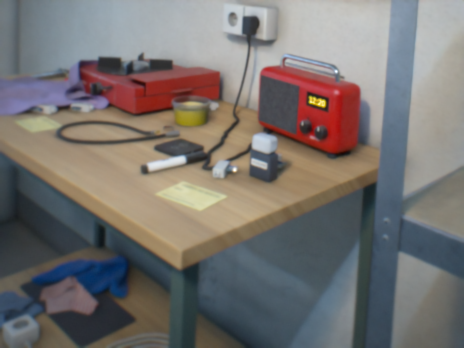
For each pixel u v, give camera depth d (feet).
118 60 5.213
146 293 5.670
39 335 4.965
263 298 4.989
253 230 2.846
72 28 7.183
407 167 3.958
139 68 5.139
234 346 4.963
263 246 4.965
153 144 3.884
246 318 5.149
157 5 5.915
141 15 6.122
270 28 4.690
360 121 4.215
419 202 2.379
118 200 2.970
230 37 5.161
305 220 4.621
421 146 3.877
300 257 4.673
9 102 4.554
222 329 5.385
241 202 3.030
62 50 7.388
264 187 3.249
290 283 4.760
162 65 5.237
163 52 5.873
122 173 3.339
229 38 5.171
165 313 5.369
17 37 8.326
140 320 5.246
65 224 7.505
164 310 5.414
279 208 2.986
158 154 3.693
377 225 2.301
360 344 4.004
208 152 3.713
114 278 5.608
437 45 3.770
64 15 7.317
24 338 4.790
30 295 5.522
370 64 4.137
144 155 3.660
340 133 3.742
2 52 8.190
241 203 3.017
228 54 5.188
